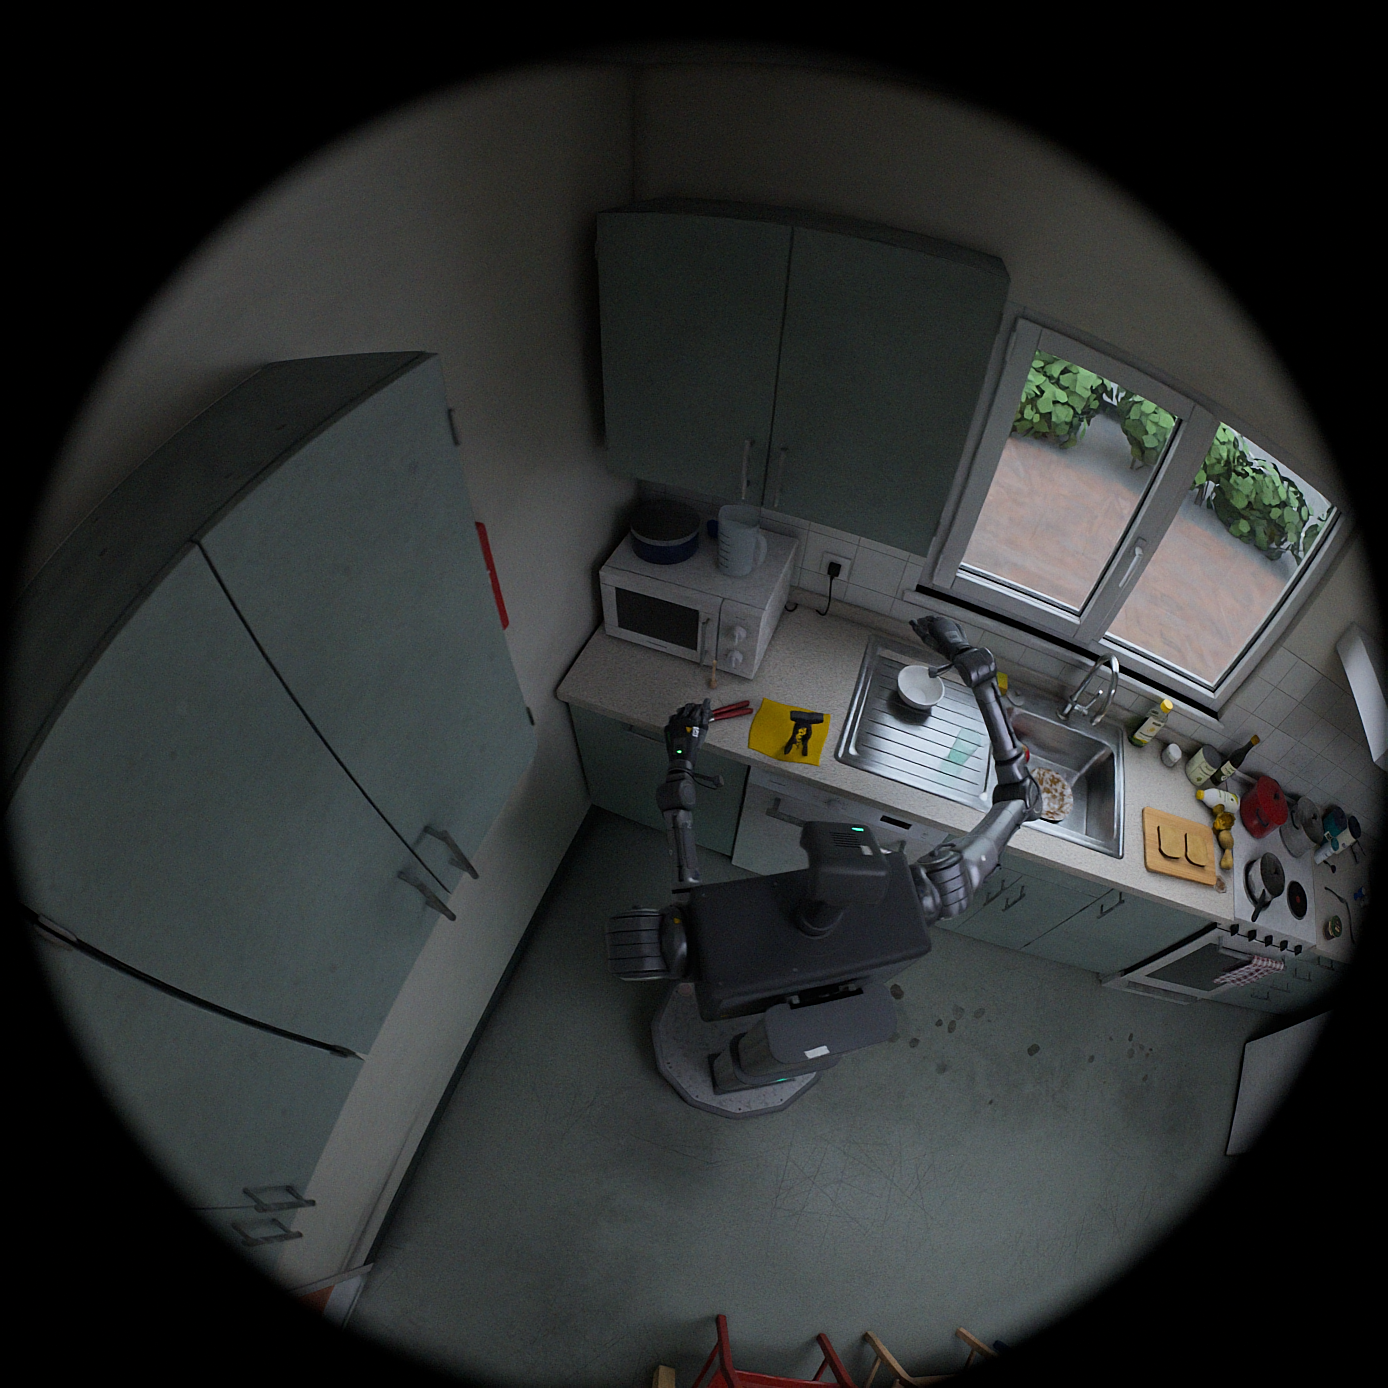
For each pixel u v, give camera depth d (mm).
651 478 1414
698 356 1109
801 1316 1409
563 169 818
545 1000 2116
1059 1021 2043
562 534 1515
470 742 829
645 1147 1819
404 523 550
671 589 1627
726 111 823
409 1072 1527
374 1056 1314
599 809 2571
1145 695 1626
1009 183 753
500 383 1025
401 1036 1442
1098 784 1749
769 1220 1658
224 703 399
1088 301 893
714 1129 1865
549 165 779
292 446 393
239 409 456
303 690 491
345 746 574
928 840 1697
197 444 421
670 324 1065
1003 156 703
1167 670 1598
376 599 552
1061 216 759
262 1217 484
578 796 2309
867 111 731
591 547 1704
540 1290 1448
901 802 1595
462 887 1603
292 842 524
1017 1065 1955
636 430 1314
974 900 1910
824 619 1955
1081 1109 1810
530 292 962
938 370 946
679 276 968
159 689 328
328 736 543
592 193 941
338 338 626
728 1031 1846
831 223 872
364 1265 1340
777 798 1825
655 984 2172
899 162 818
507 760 957
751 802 1907
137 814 325
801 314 960
